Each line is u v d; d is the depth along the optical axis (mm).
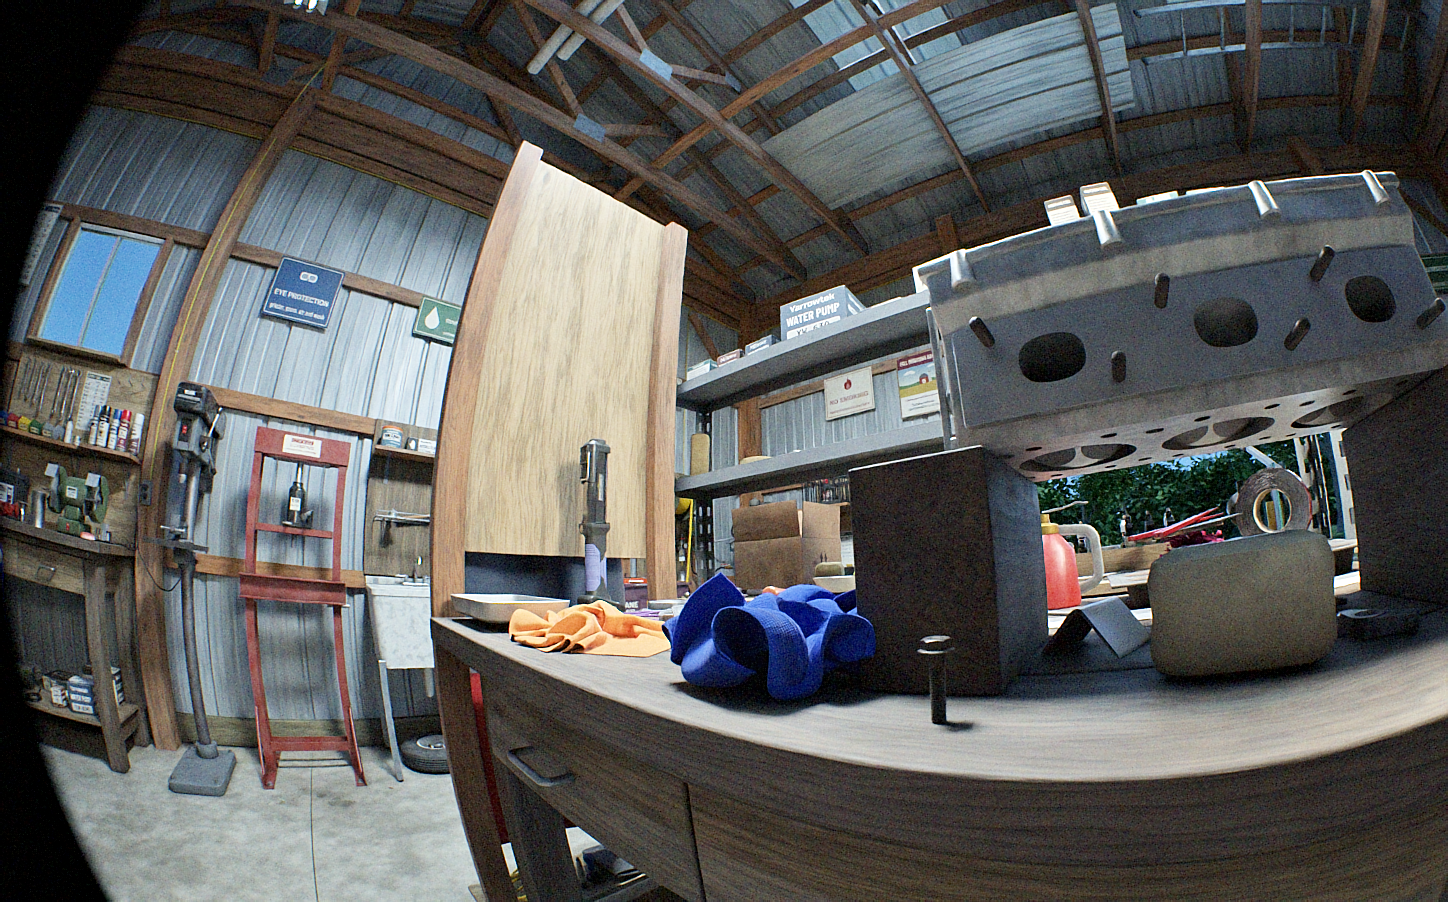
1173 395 215
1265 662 154
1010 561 284
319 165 1308
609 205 1098
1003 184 3321
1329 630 134
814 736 202
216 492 966
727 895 269
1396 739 60
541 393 912
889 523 287
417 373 2057
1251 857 103
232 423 1062
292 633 1254
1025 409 258
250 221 987
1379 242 129
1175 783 107
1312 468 565
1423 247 1281
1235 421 266
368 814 904
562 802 412
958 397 287
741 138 2640
